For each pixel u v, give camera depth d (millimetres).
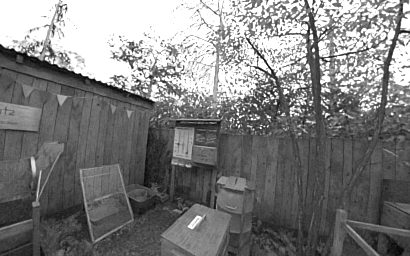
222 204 1178
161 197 2428
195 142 2277
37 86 1301
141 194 2316
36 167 1019
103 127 2073
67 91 1585
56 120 1493
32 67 1243
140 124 2793
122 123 2398
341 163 1489
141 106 2778
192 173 2491
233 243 1081
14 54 1078
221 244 602
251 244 1453
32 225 832
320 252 1342
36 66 1274
